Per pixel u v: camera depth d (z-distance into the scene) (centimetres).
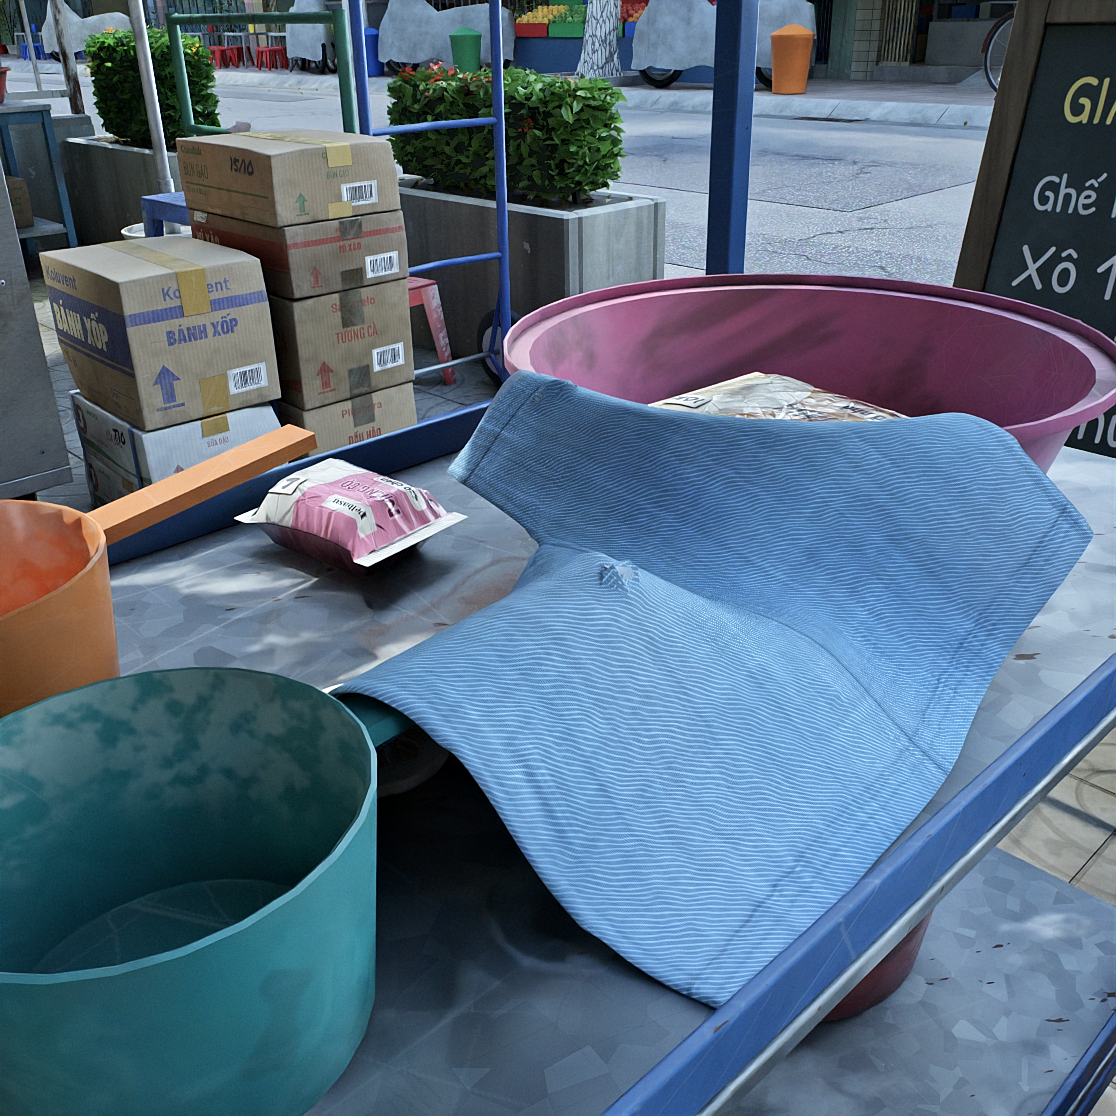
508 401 57.5
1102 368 60.9
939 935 85.5
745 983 35.6
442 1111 32.0
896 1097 72.9
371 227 199.5
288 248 189.2
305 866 38.9
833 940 34.8
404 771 45.1
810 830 40.4
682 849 38.7
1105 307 118.5
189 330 182.3
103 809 37.7
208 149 196.1
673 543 51.2
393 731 35.6
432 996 35.8
